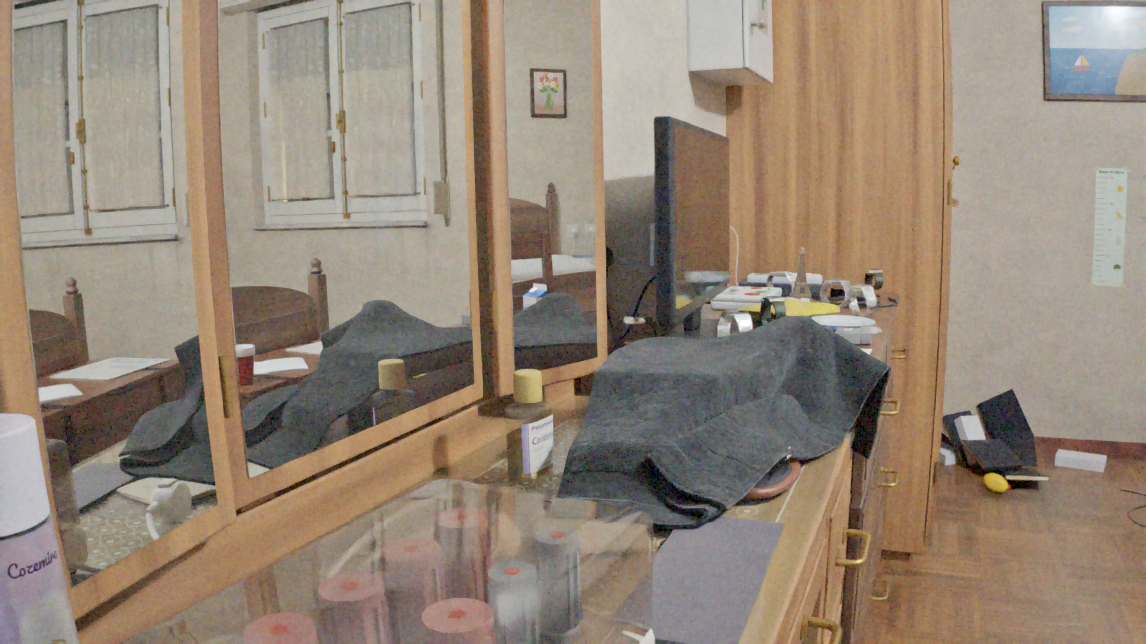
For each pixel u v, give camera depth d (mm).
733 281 2176
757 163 2100
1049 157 2883
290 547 673
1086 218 2861
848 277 2052
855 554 1149
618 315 1449
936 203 1934
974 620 1862
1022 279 2996
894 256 1996
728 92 2099
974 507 2565
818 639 850
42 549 331
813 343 981
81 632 482
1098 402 2939
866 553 917
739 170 2122
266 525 646
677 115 1721
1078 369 2955
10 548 316
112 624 506
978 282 3068
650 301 1606
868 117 1967
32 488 328
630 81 1454
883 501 1858
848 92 1977
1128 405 2891
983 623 1843
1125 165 2769
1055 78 2810
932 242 1953
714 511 712
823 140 2022
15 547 318
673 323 1197
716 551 655
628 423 818
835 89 1988
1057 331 2969
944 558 2213
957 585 2048
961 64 2960
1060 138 2855
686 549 661
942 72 1877
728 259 1632
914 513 2071
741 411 855
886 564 2141
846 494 981
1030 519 2432
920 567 2170
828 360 980
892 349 1783
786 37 2015
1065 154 2856
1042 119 2871
